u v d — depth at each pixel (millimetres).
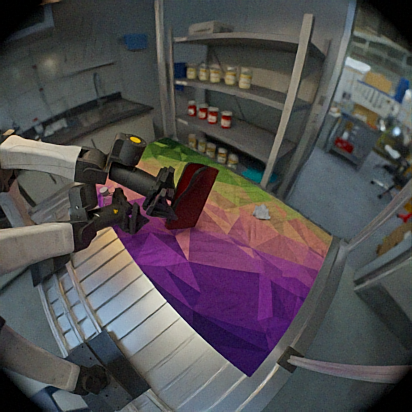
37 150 217
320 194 1838
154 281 452
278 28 588
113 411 174
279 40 419
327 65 562
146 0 801
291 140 1014
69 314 331
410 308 537
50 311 324
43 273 381
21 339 91
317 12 385
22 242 138
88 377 166
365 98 1758
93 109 1200
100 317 361
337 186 1978
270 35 425
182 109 1654
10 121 723
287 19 515
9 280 801
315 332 344
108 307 384
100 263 473
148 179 366
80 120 1015
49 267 399
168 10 897
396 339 616
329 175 2142
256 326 373
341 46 438
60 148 257
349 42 411
